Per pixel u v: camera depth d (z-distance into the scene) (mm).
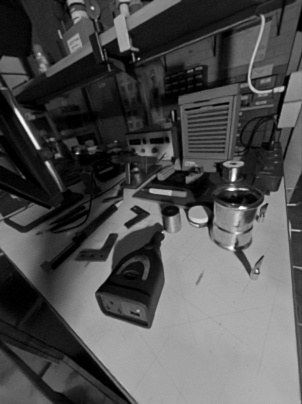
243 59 1597
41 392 205
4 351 254
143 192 423
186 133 474
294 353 134
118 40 445
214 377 130
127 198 425
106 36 465
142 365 143
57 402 202
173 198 370
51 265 251
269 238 238
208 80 1846
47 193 119
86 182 437
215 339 150
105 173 611
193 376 132
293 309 160
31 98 1075
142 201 398
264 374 127
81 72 715
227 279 196
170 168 473
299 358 131
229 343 146
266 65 1398
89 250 280
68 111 3004
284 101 455
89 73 754
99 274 234
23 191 105
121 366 145
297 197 1614
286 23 1342
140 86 729
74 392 604
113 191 479
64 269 252
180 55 1856
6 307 1107
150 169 552
